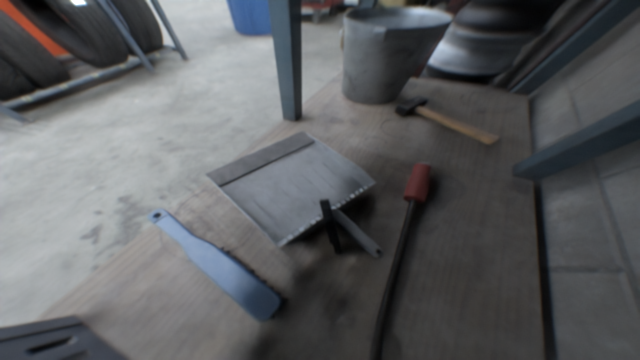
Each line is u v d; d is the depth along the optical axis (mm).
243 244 356
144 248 356
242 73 1317
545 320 299
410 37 440
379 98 614
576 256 309
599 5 536
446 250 340
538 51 835
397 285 308
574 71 556
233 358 259
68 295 311
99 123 986
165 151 840
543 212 401
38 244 589
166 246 357
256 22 1729
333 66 1351
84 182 740
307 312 289
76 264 549
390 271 313
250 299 248
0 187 736
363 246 332
